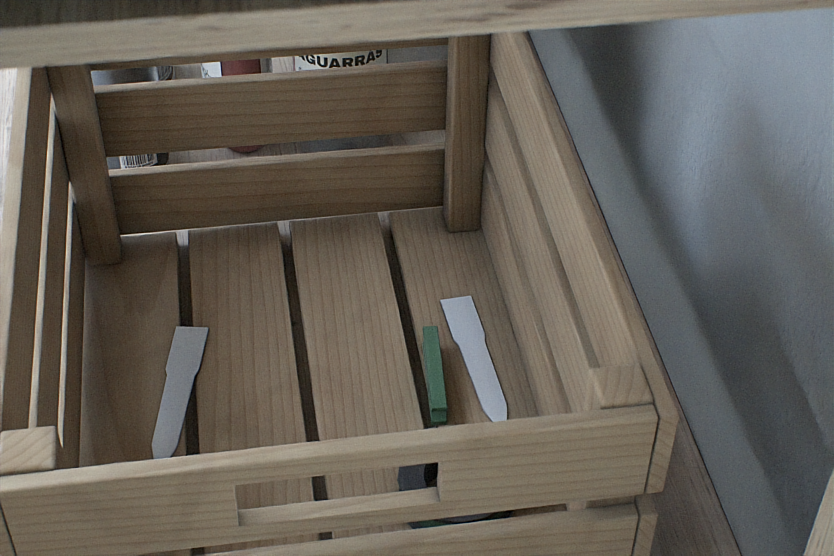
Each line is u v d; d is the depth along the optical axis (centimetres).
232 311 91.8
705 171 98.5
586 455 59.6
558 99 140.4
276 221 100.7
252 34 35.2
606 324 66.0
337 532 78.3
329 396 86.2
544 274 78.7
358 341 89.8
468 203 96.5
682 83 101.6
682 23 100.3
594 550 64.7
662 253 110.6
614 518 63.3
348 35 35.7
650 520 63.7
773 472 91.2
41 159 77.8
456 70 88.6
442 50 111.6
